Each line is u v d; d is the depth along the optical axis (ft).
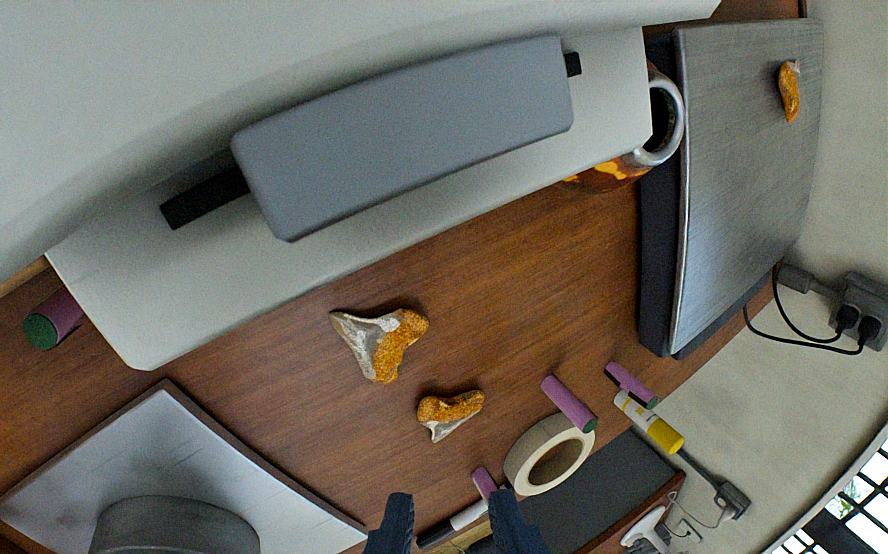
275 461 0.831
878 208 1.054
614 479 3.638
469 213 0.309
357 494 0.995
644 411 1.218
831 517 2.148
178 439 0.648
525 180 0.309
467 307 0.862
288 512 0.855
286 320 0.701
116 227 0.199
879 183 1.013
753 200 0.873
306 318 0.716
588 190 0.632
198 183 0.213
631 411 1.255
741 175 0.797
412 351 0.852
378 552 0.335
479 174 0.291
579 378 1.174
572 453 1.295
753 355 2.110
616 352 1.205
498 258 0.840
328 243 0.266
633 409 1.250
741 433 2.414
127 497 0.646
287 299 0.281
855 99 0.979
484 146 0.192
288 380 0.756
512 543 0.351
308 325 0.724
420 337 0.845
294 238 0.177
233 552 0.687
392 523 0.399
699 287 0.904
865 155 1.035
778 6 0.897
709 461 2.914
